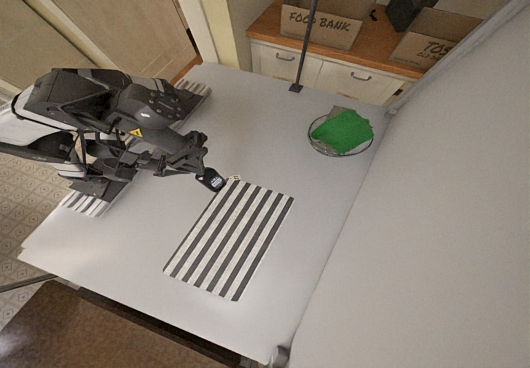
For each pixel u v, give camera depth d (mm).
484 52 452
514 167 250
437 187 357
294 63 964
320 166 750
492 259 218
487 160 292
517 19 406
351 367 317
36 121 247
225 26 779
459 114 413
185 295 601
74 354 796
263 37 860
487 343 185
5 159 1571
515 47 366
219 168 746
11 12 1025
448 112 455
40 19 1123
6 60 1095
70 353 797
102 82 414
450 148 381
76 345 806
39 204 1446
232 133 799
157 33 1505
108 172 481
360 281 417
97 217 682
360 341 328
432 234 311
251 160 758
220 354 1017
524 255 195
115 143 461
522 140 259
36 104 207
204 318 581
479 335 194
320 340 435
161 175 600
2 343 808
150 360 790
